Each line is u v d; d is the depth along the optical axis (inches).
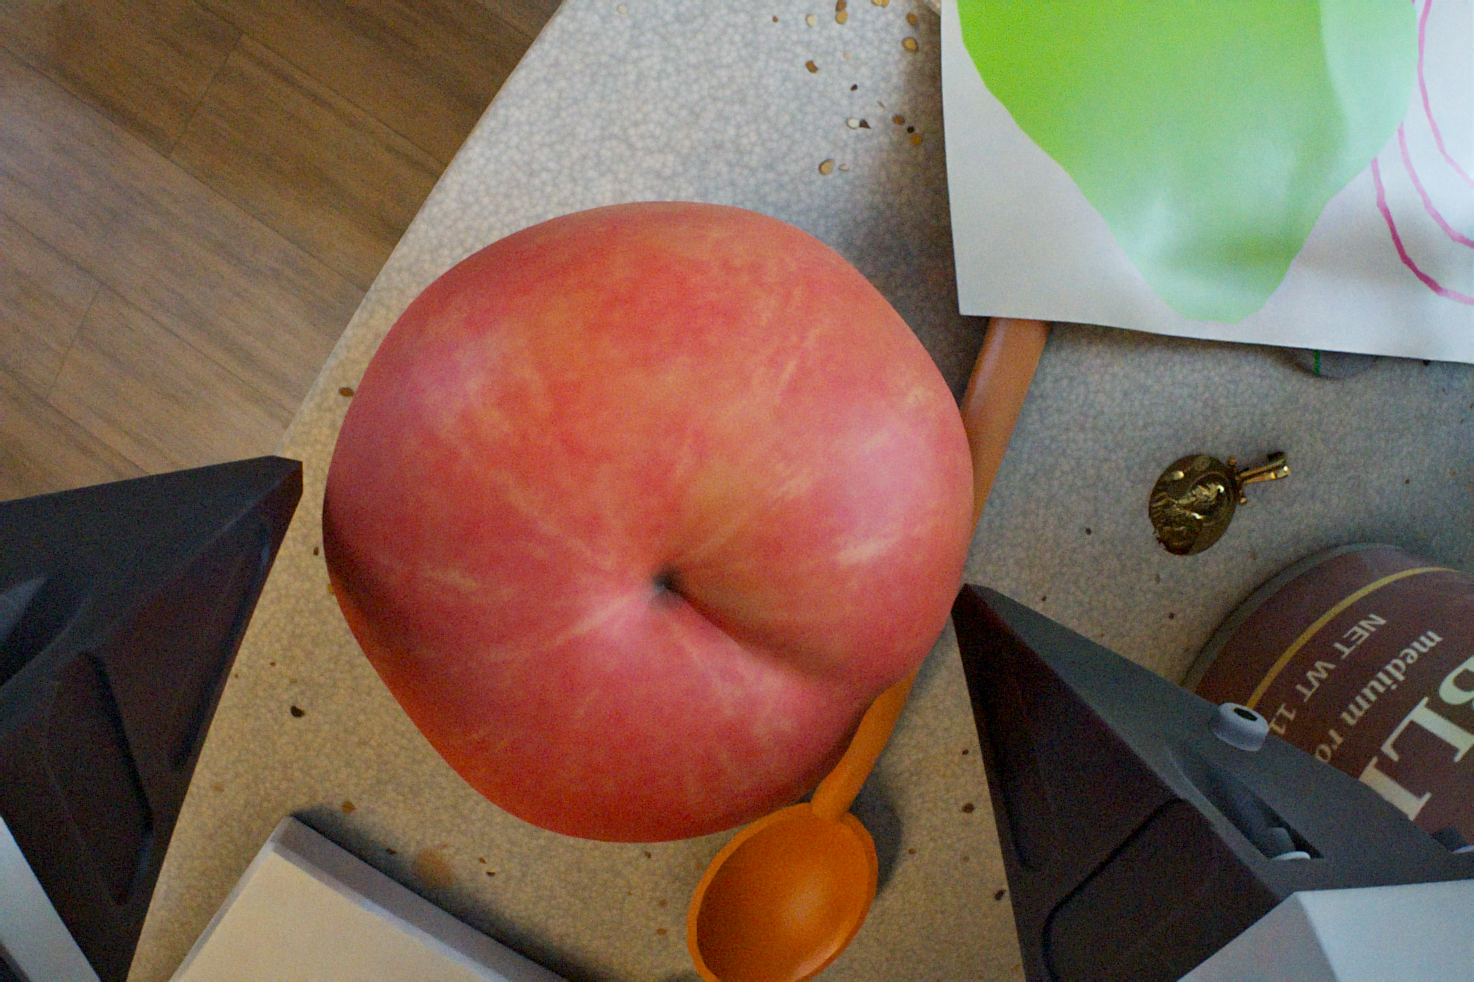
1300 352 6.41
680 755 3.48
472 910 6.89
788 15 5.54
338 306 39.34
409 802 6.59
